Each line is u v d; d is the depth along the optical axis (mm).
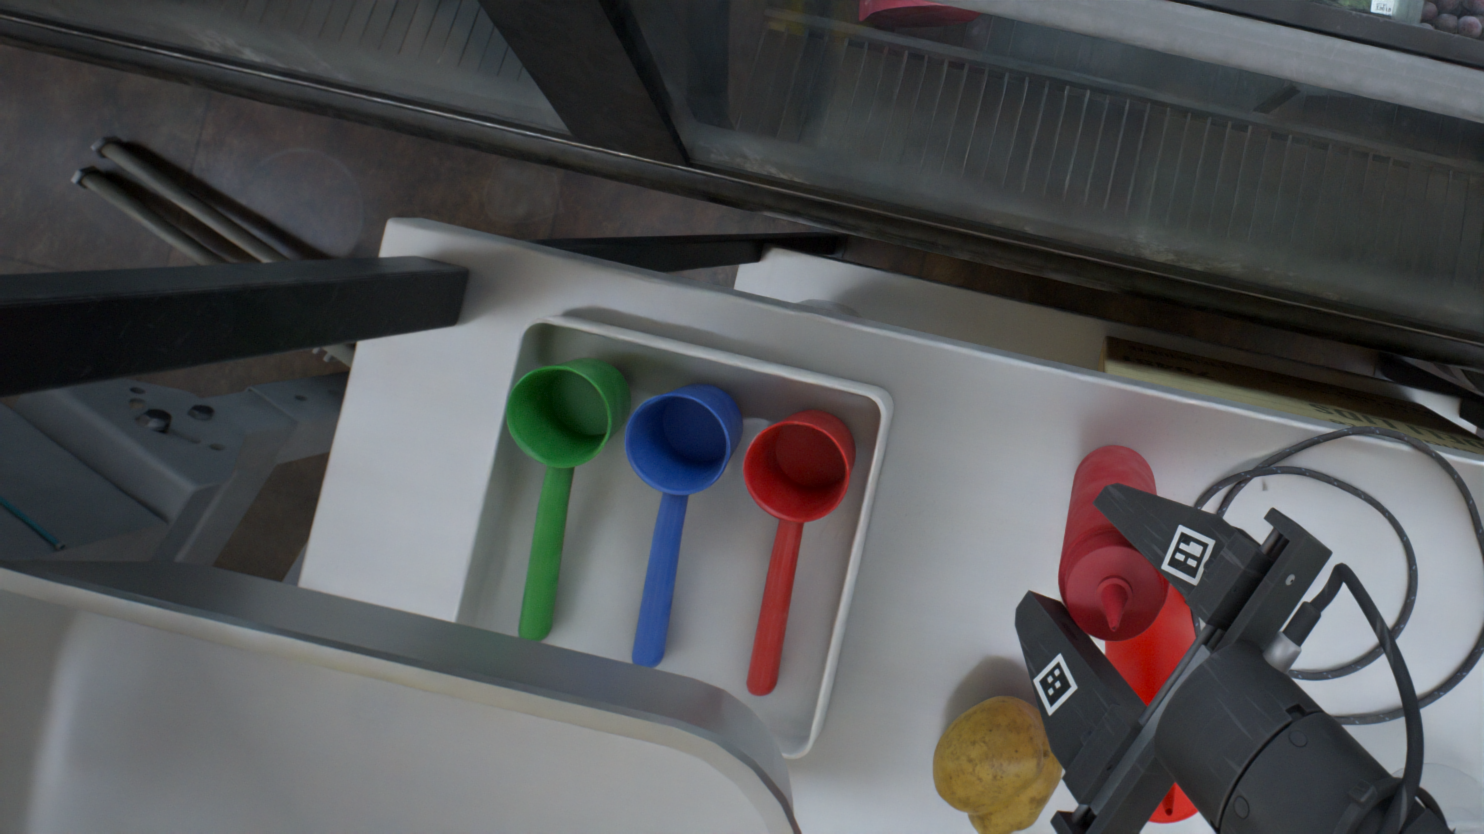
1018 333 1139
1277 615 356
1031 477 579
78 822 349
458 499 579
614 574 574
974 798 513
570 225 1465
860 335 582
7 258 1465
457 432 580
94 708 350
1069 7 585
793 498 557
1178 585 369
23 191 1469
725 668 572
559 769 349
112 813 349
